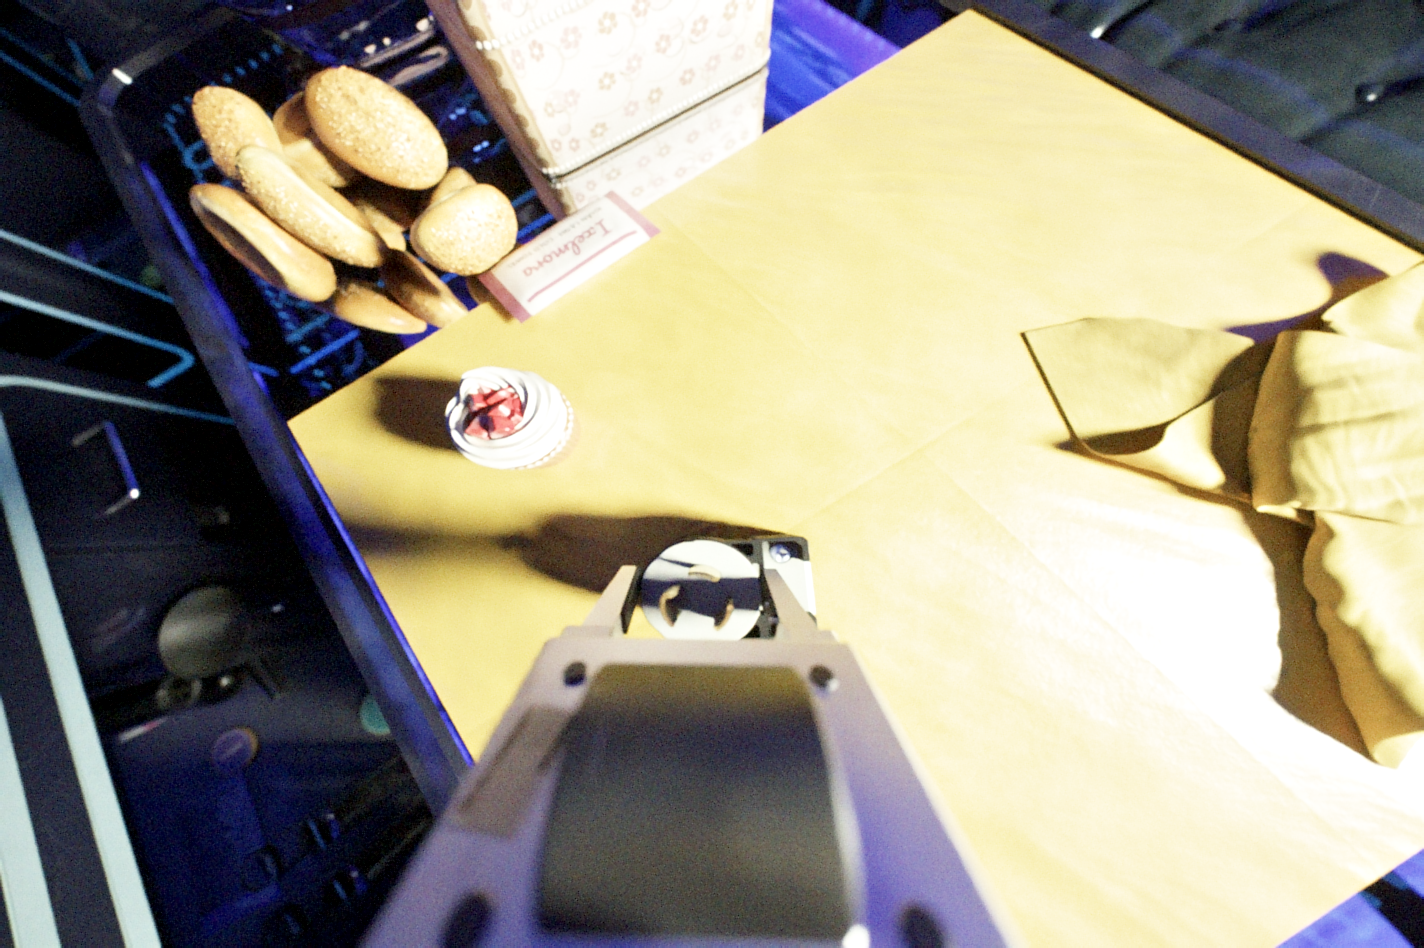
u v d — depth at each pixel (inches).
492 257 8.41
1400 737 5.59
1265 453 6.28
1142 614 6.32
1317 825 5.52
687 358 8.28
